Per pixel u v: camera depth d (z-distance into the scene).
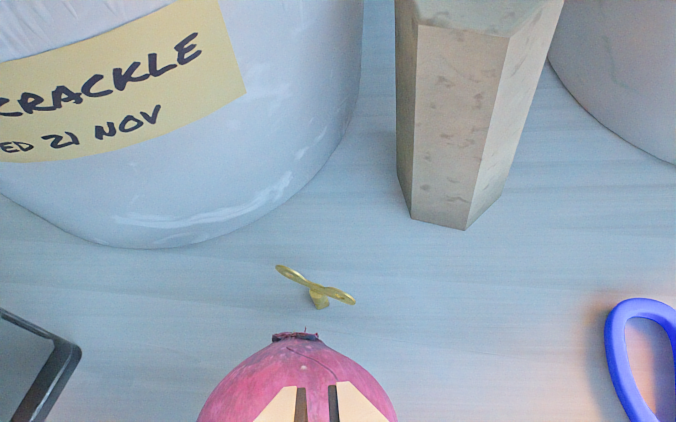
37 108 0.164
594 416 0.228
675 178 0.273
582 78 0.281
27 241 0.295
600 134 0.288
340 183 0.292
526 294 0.255
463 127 0.200
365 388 0.190
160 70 0.166
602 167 0.280
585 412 0.230
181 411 0.247
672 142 0.261
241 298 0.268
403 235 0.274
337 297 0.242
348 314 0.259
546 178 0.280
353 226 0.279
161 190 0.225
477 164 0.218
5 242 0.297
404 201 0.283
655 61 0.232
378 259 0.270
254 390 0.180
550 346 0.243
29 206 0.249
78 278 0.282
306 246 0.277
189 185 0.228
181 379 0.254
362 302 0.261
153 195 0.227
